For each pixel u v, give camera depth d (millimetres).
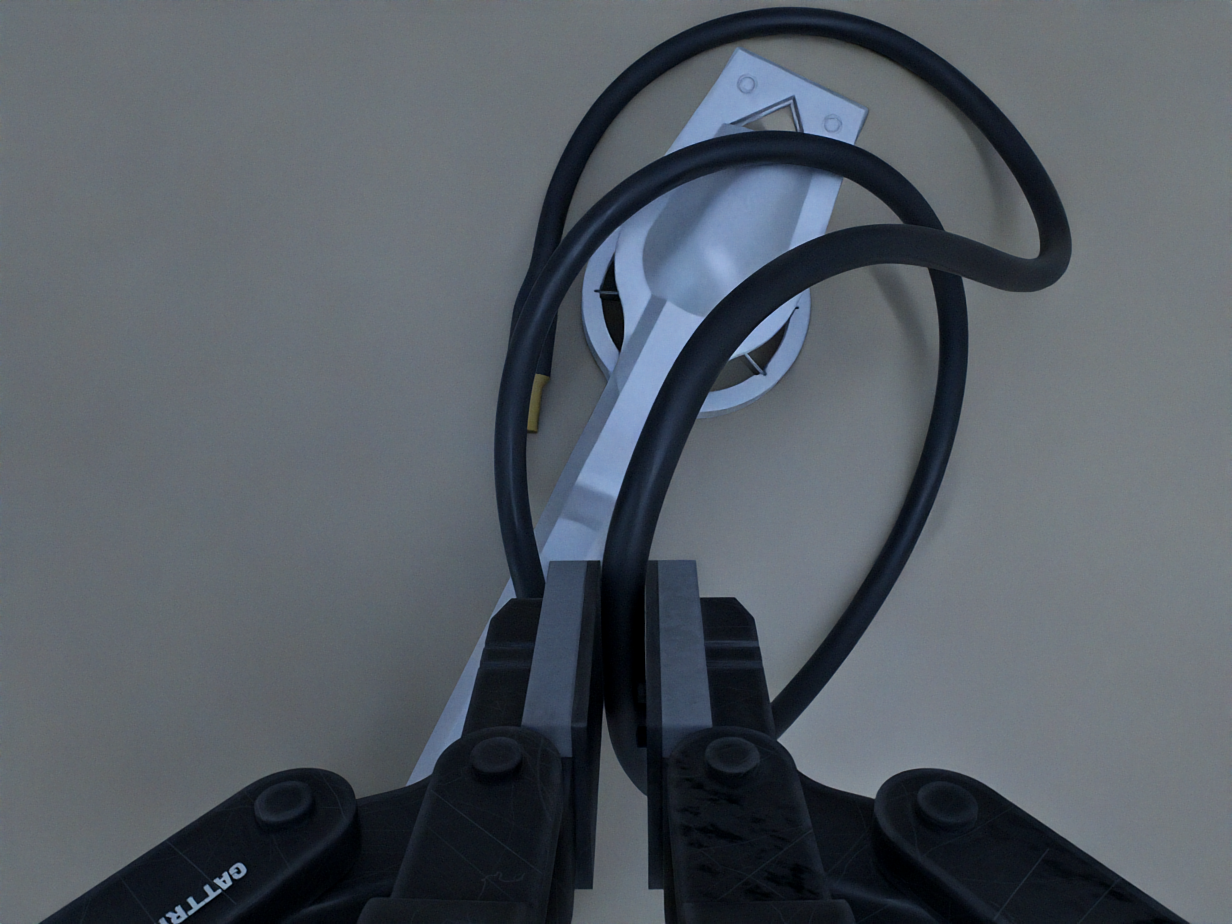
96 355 223
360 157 230
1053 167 233
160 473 221
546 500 222
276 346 224
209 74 231
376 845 93
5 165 228
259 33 232
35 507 219
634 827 215
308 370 224
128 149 229
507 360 178
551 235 221
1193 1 239
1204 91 236
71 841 212
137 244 226
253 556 219
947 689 220
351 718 216
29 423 221
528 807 90
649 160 231
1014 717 219
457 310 226
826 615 221
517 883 83
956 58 236
